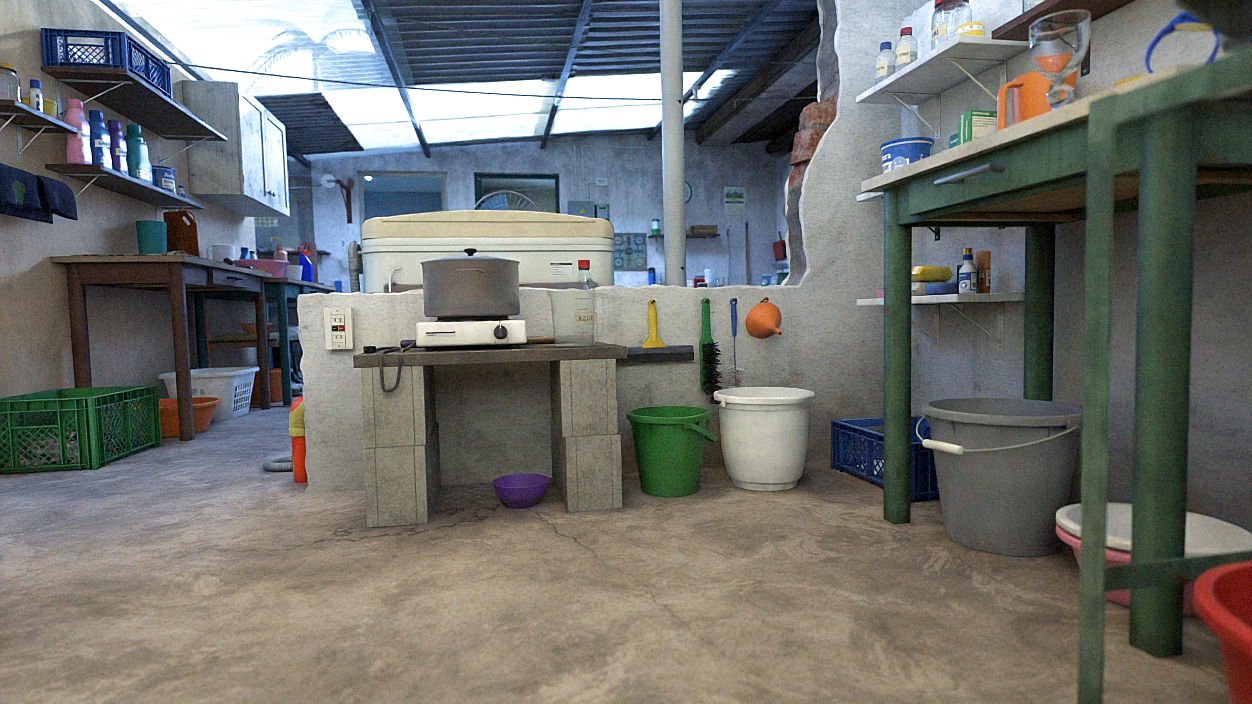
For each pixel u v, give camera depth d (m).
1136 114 0.665
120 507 1.807
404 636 1.028
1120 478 1.448
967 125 1.660
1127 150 0.935
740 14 4.610
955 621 1.034
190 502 1.842
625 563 1.310
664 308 2.058
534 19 4.250
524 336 1.677
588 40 4.714
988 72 1.786
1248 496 1.202
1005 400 1.494
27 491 2.012
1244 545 0.996
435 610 1.118
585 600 1.143
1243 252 1.196
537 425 2.006
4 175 2.293
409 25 4.178
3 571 1.347
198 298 3.882
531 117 6.232
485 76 5.098
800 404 1.787
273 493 1.918
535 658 0.952
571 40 4.481
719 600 1.130
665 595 1.156
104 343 3.037
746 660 0.933
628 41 4.787
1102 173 0.704
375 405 1.560
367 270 2.202
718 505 1.691
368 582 1.245
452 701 0.850
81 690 0.896
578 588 1.194
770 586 1.183
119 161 2.966
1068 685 0.853
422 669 0.929
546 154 7.125
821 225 2.138
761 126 6.851
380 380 1.540
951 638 0.981
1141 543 0.928
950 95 1.934
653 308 2.016
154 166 3.299
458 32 4.347
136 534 1.568
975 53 1.668
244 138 4.060
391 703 0.848
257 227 6.645
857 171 2.151
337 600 1.168
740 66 5.511
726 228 7.538
